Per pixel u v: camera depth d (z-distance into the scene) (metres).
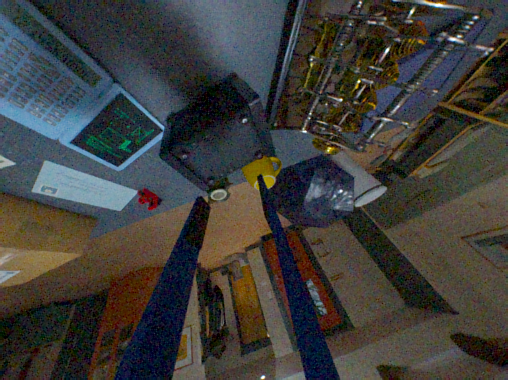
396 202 2.739
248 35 0.200
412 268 2.355
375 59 0.184
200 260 3.786
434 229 2.262
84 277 2.476
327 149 0.214
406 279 2.567
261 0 0.177
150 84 0.210
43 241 0.285
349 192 1.332
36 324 2.764
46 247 0.285
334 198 1.372
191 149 0.181
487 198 1.628
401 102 0.152
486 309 1.862
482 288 1.919
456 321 1.974
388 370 1.812
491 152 1.496
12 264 0.281
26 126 0.202
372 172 2.457
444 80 0.341
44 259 0.301
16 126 0.198
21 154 0.226
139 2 0.152
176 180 0.377
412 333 2.050
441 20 0.254
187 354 2.402
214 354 3.630
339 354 2.127
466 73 1.353
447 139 1.559
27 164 0.240
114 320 2.495
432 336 1.991
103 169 0.291
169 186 0.386
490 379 1.405
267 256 3.982
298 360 2.367
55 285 2.385
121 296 2.747
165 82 0.214
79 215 0.361
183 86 0.224
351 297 2.991
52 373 2.585
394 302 2.804
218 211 2.035
